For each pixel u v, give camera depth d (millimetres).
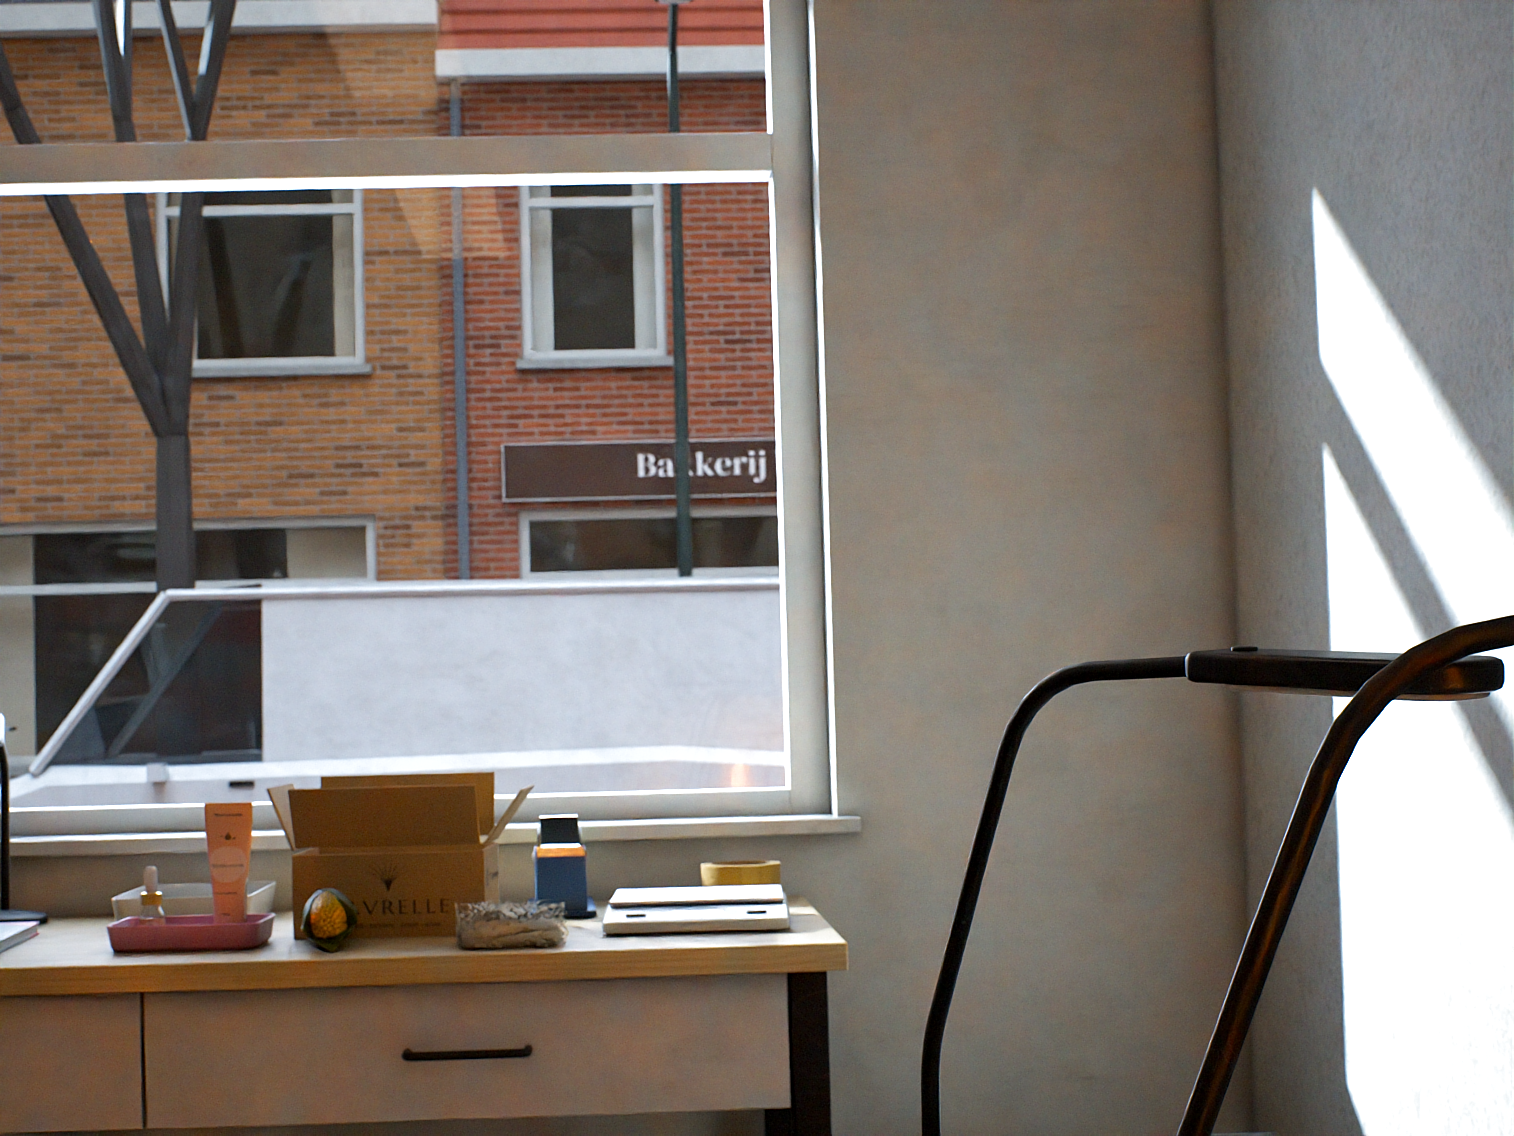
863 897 3173
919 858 3179
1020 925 3182
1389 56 2526
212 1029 2517
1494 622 852
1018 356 3223
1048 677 1349
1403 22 2478
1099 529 3217
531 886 3148
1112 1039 3181
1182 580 3220
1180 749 3207
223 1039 2517
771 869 3028
